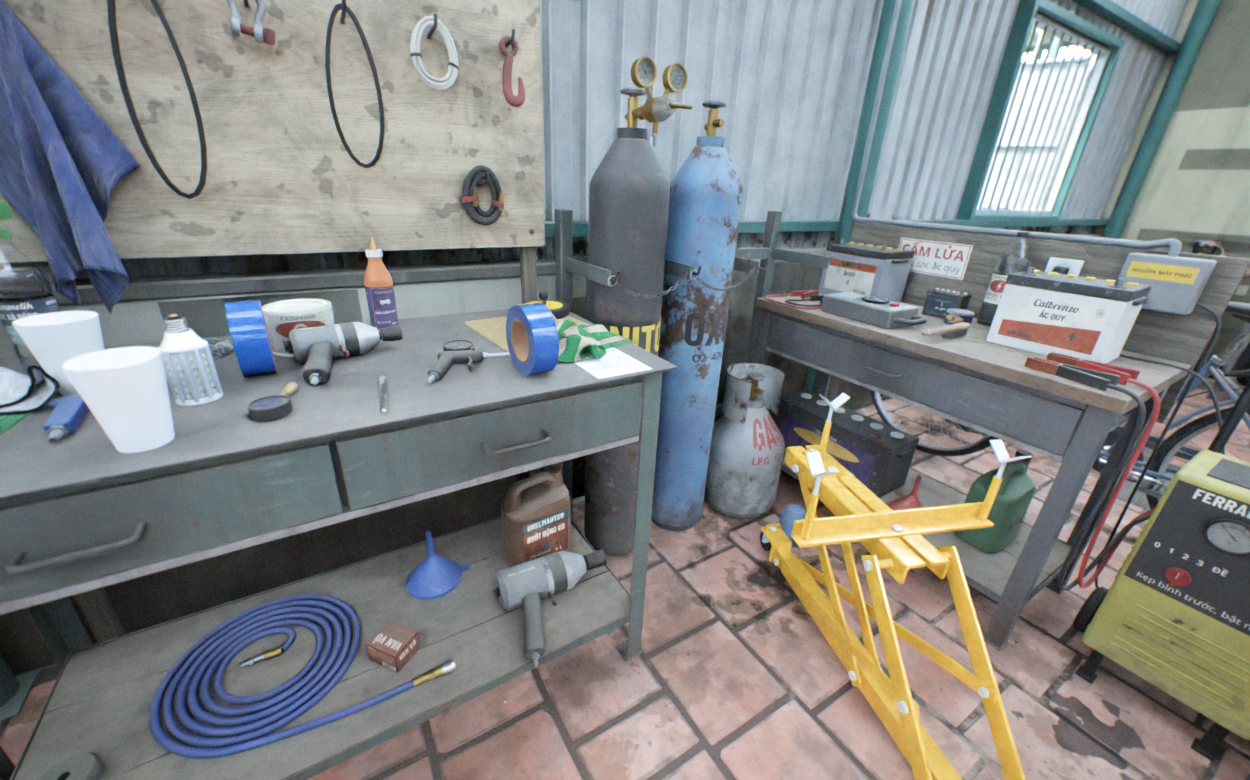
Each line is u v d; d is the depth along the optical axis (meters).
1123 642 1.226
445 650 1.149
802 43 1.870
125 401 0.596
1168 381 1.217
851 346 1.627
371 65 1.012
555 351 0.880
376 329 0.997
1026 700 1.258
